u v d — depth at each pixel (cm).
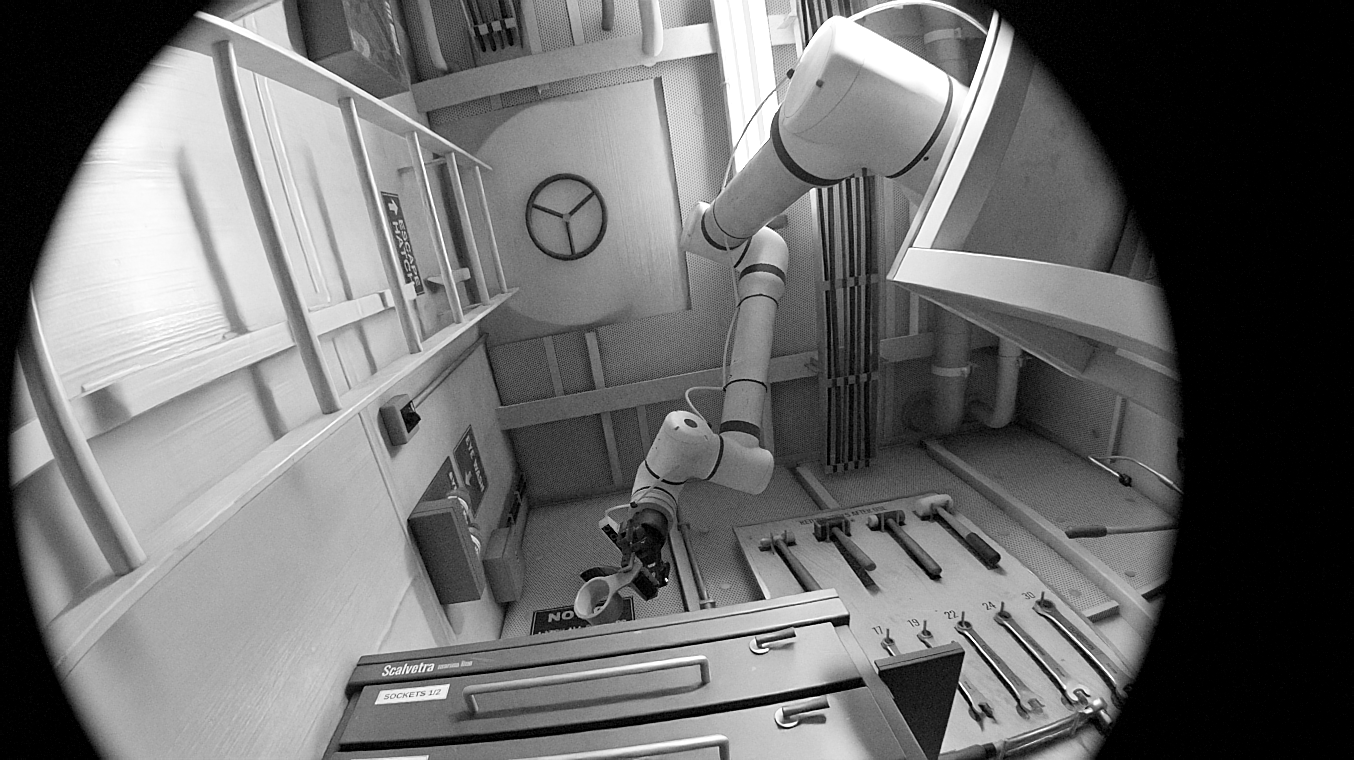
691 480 213.6
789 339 191.1
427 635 103.1
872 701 54.1
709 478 104.3
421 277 135.6
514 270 174.9
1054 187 48.3
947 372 172.5
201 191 57.8
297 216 79.8
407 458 108.9
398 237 122.9
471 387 165.2
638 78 157.3
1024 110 45.3
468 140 166.4
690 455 100.9
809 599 70.8
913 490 175.9
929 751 65.3
